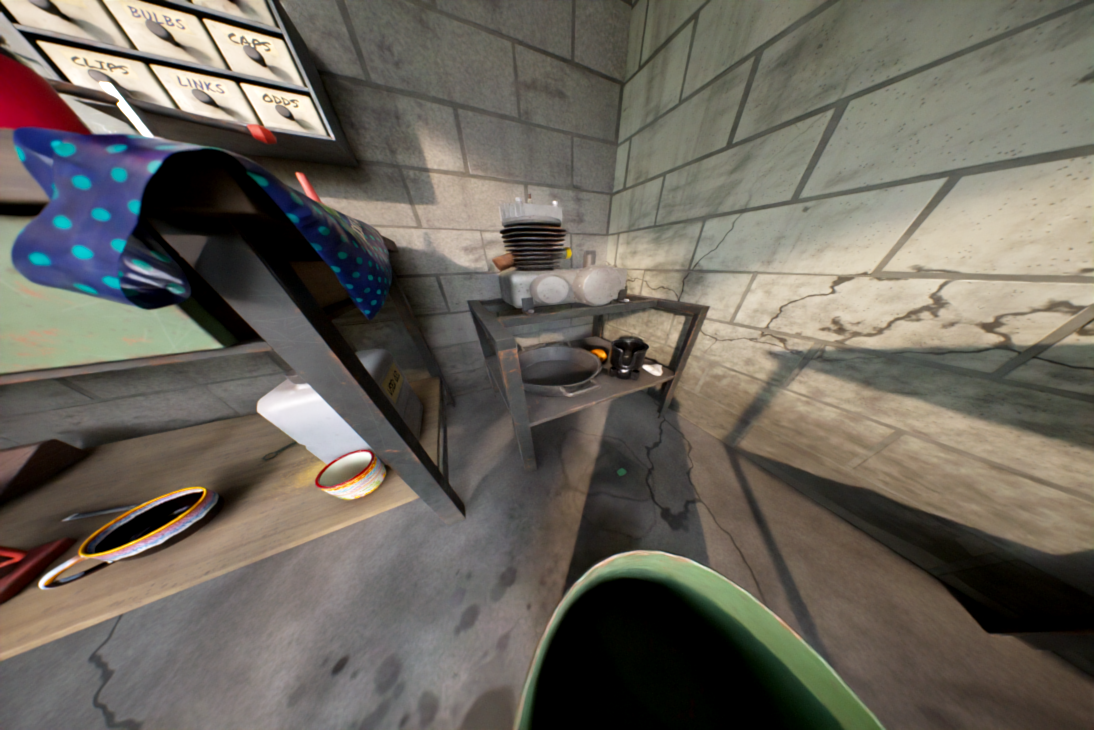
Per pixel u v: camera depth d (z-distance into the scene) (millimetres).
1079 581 308
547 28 551
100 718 304
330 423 381
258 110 369
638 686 304
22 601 296
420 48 487
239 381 656
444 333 845
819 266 435
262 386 687
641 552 246
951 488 377
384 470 442
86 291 123
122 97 214
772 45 408
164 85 328
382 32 457
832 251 415
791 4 377
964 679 319
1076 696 305
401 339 790
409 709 306
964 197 302
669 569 271
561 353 845
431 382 823
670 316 776
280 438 568
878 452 439
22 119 142
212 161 130
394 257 659
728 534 492
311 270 354
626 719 282
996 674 322
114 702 315
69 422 554
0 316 135
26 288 134
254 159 471
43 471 470
